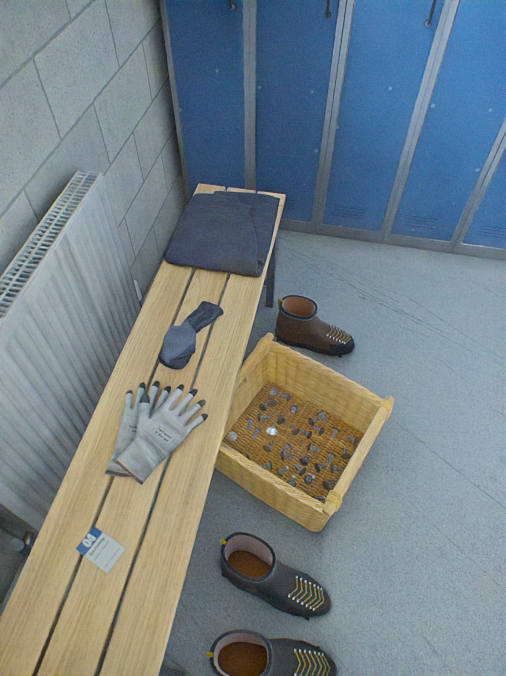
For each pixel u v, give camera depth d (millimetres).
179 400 1161
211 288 1380
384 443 1577
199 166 2012
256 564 1314
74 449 1347
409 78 1574
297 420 1612
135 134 1631
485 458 1547
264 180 2001
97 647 860
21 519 1143
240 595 1310
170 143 1972
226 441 1571
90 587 917
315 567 1352
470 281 2015
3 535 1249
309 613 1236
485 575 1341
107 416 1135
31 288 1019
